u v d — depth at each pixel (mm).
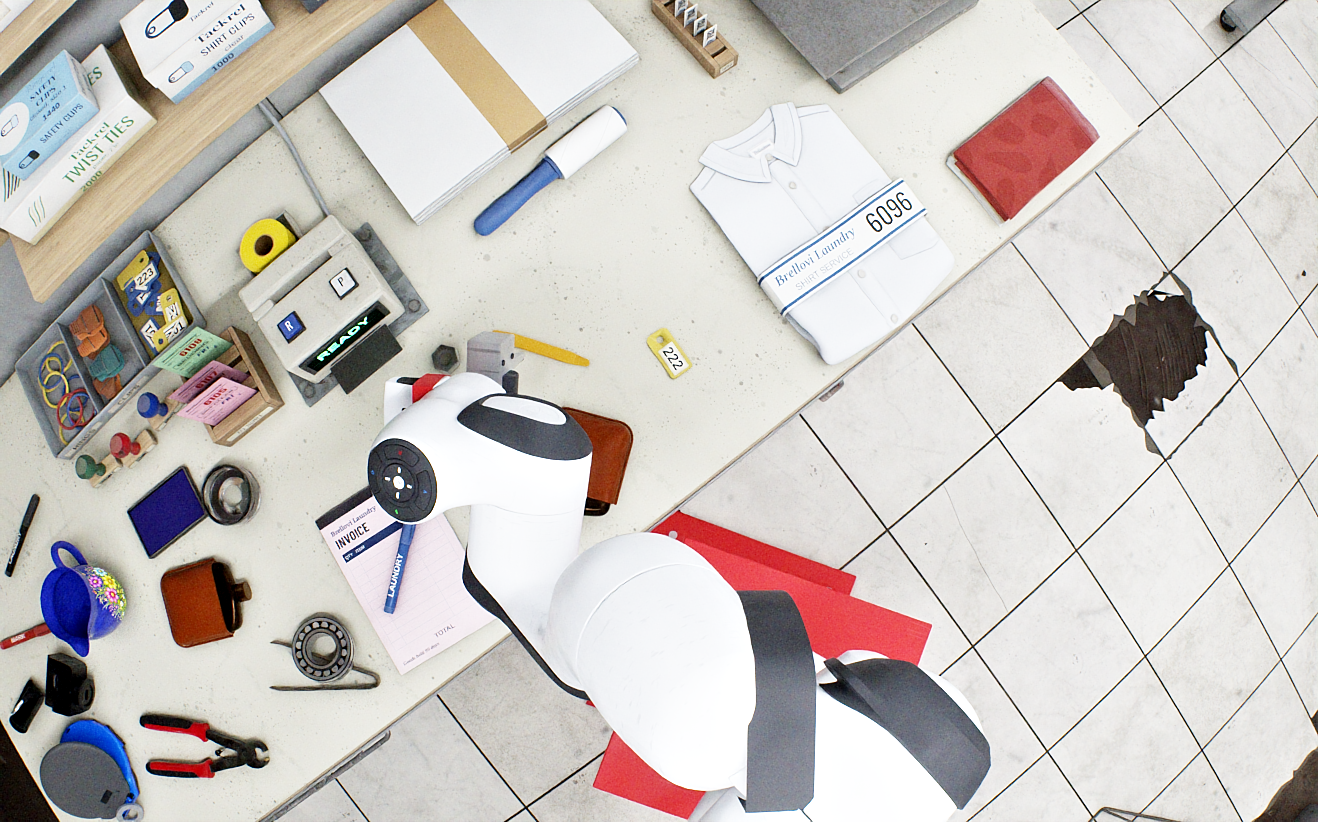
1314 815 1883
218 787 1098
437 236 1184
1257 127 2177
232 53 816
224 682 1116
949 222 1193
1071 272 2116
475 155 1166
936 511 2049
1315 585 2031
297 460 1150
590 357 1168
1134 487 2058
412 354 1167
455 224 1186
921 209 1161
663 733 486
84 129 744
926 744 481
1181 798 1968
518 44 1185
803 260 1156
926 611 2023
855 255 1164
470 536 799
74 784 1014
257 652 1121
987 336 2095
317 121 1203
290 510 1143
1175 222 2136
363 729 1112
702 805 822
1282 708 1993
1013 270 2114
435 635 1119
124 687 1111
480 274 1179
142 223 1157
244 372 1109
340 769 1575
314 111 1205
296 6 832
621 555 578
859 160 1187
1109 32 2199
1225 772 1975
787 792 482
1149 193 2144
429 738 1982
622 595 547
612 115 1159
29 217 762
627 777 1158
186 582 1098
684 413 1161
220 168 1198
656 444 1156
